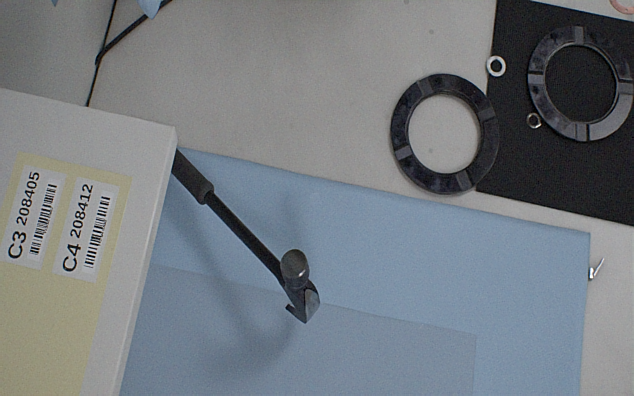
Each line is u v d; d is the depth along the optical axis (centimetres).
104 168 75.1
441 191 121.4
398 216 120.9
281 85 127.4
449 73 128.2
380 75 128.0
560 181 122.6
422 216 121.0
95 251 72.6
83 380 69.4
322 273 118.4
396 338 115.7
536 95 126.0
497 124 124.4
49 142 75.8
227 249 119.4
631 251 119.9
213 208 115.6
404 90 127.3
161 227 120.3
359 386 113.7
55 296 71.4
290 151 124.2
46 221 73.4
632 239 120.4
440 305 117.1
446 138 125.0
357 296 117.4
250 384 113.6
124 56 128.7
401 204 121.5
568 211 121.5
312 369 114.3
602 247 120.0
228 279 118.1
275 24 130.6
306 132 125.1
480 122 124.8
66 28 115.4
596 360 115.1
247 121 125.6
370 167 123.5
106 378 69.5
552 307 116.7
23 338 70.3
